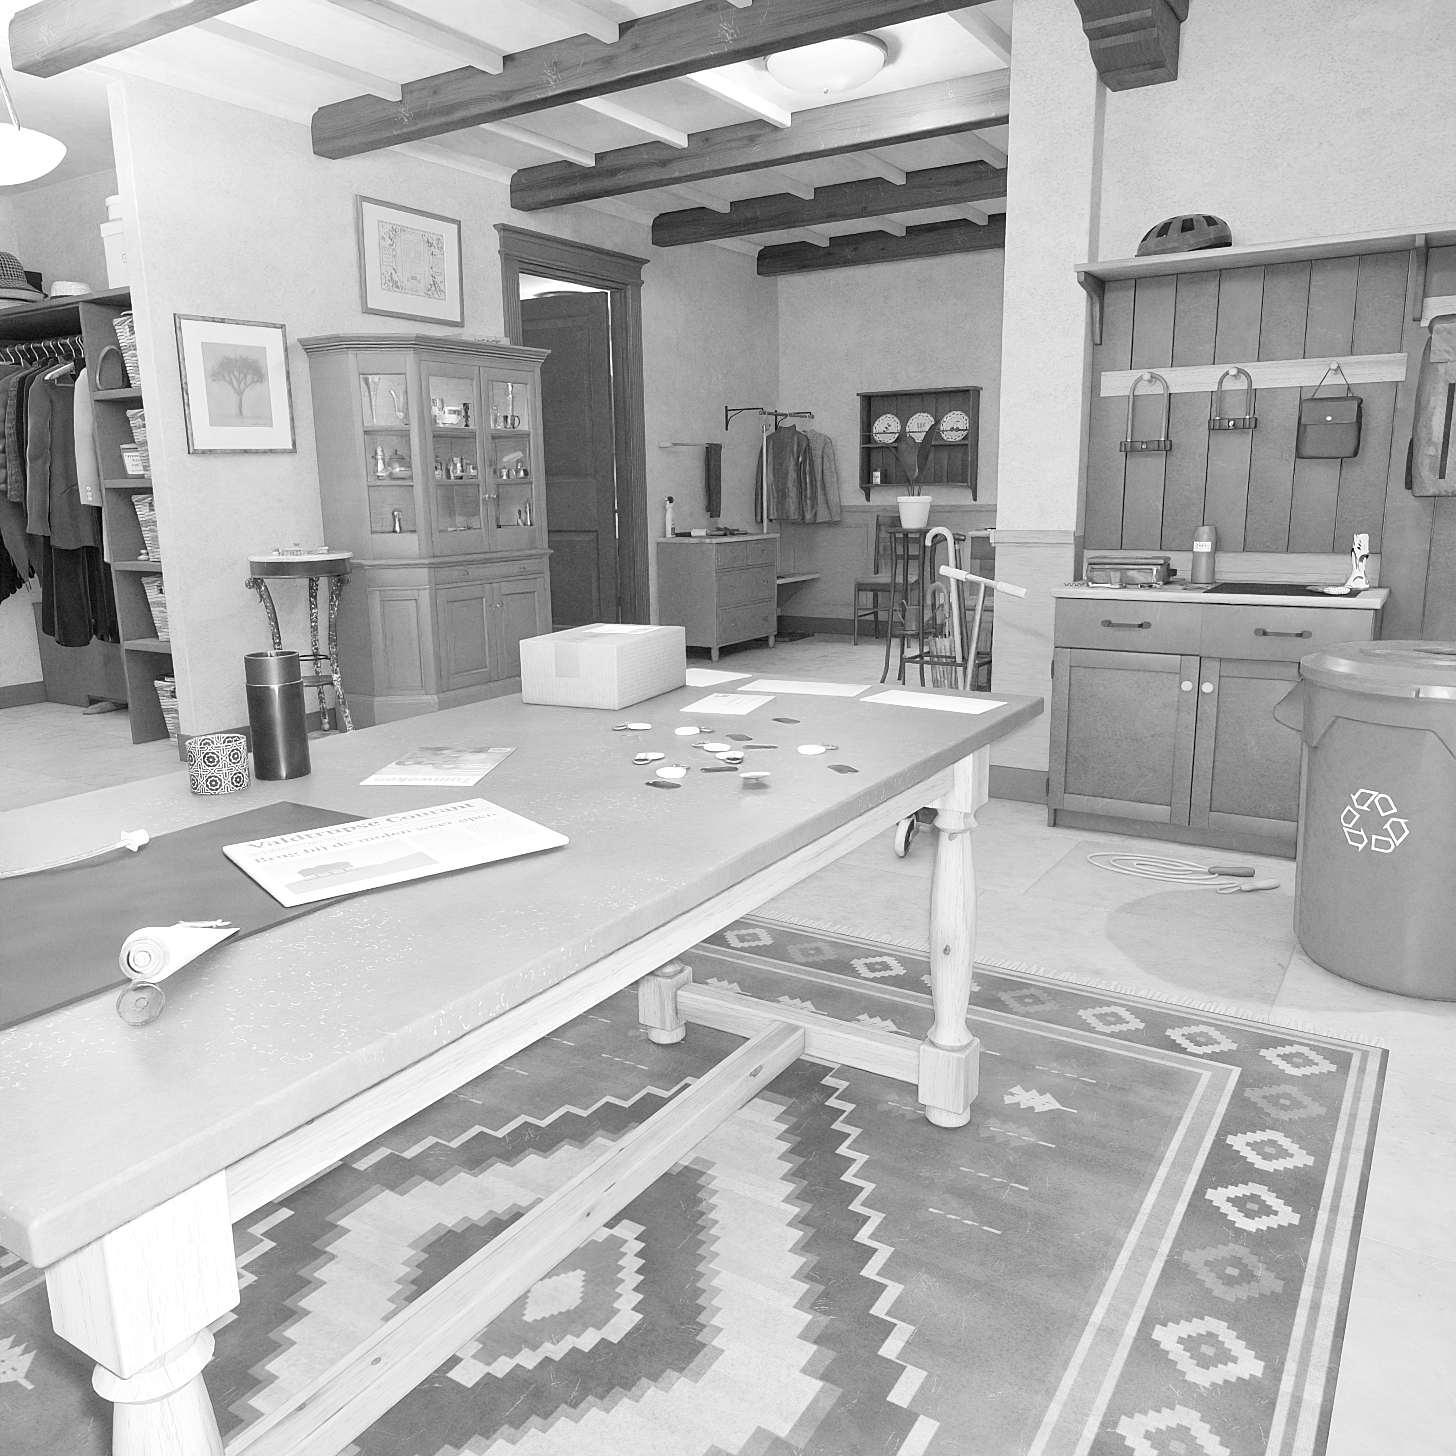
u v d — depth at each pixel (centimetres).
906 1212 185.9
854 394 853.2
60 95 464.3
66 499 567.4
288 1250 179.2
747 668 735.9
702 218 713.5
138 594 537.9
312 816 132.6
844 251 804.4
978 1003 259.4
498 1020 104.2
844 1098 220.5
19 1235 61.0
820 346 860.7
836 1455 139.7
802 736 171.8
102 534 566.4
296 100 505.7
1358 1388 149.3
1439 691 240.5
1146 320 381.5
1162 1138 205.4
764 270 839.4
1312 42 344.9
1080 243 378.5
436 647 546.4
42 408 553.3
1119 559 380.7
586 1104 219.9
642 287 732.7
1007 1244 177.7
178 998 86.5
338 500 535.1
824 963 282.4
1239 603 344.0
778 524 904.7
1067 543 397.2
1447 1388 149.0
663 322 754.7
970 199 631.1
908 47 456.1
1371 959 262.3
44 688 658.5
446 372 535.1
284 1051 78.1
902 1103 218.4
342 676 556.1
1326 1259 173.0
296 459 531.3
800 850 150.4
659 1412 146.7
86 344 507.2
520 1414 146.7
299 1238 182.0
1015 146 383.8
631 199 691.6
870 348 840.1
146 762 507.6
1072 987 266.7
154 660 547.7
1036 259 386.8
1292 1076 225.7
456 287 600.0
